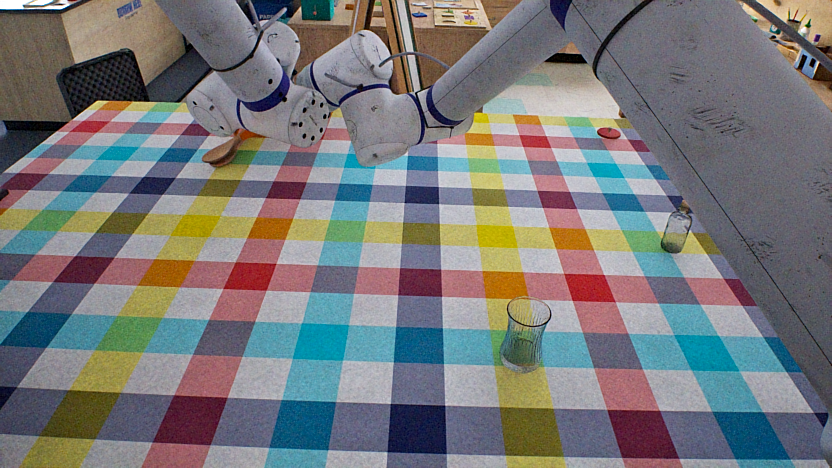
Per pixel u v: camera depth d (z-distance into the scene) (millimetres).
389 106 994
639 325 842
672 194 1182
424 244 999
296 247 978
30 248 947
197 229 1013
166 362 749
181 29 734
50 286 867
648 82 415
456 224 1056
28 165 1193
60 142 1291
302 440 657
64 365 736
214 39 747
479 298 882
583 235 1040
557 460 646
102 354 755
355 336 803
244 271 917
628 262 974
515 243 1011
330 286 894
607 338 816
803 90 376
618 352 794
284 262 941
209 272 912
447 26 2248
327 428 672
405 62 1501
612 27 431
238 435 659
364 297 874
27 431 649
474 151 1320
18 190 1105
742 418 702
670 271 957
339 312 844
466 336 811
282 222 1042
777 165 360
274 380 731
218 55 771
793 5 2989
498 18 4607
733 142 376
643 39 413
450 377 746
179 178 1166
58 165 1197
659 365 775
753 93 374
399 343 795
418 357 774
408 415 693
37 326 794
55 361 741
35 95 3248
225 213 1061
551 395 726
